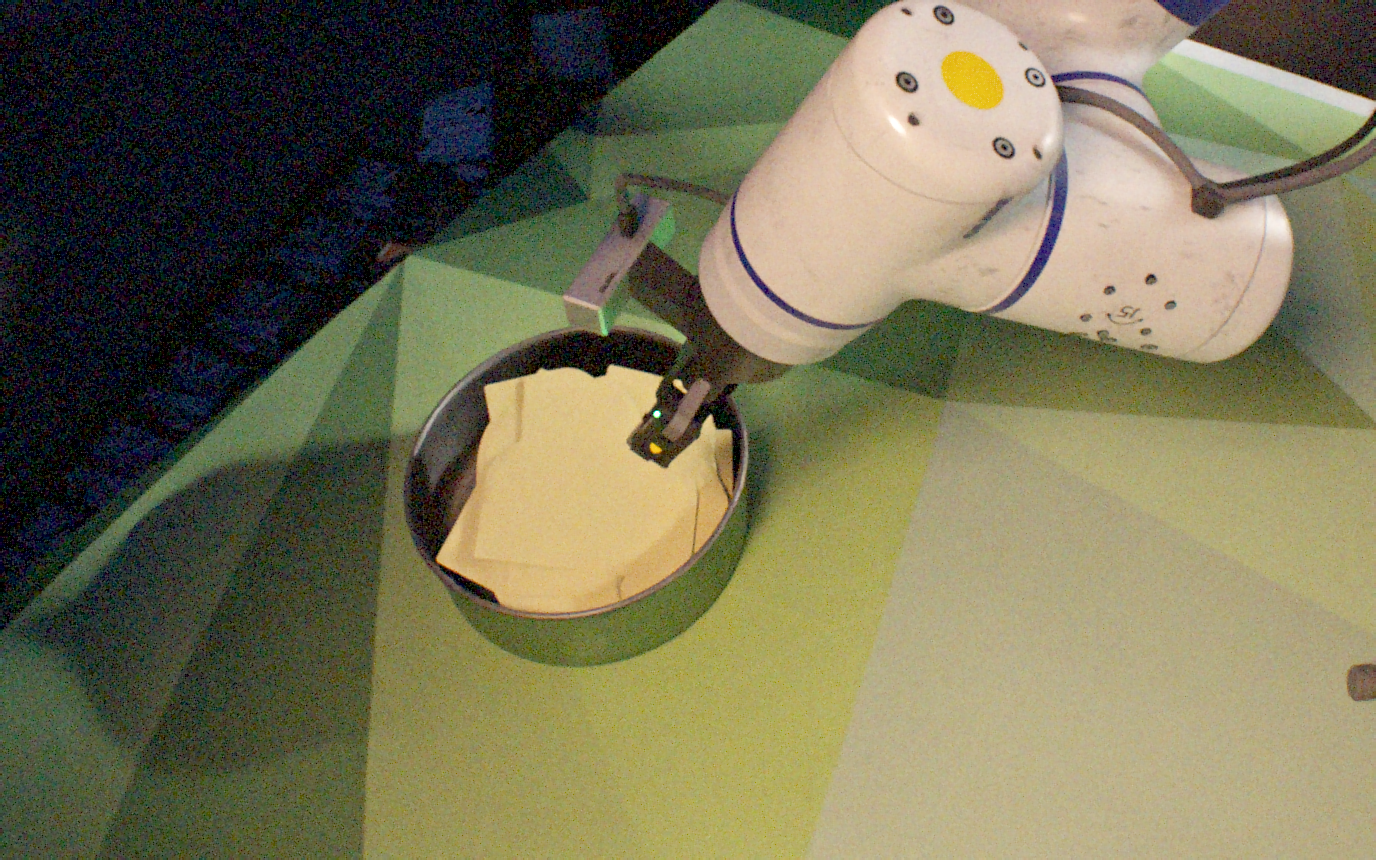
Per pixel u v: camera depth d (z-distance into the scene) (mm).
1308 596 867
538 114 2407
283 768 860
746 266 598
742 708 858
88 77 2812
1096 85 622
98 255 2376
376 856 810
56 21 2990
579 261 1184
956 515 947
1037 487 957
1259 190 574
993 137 503
